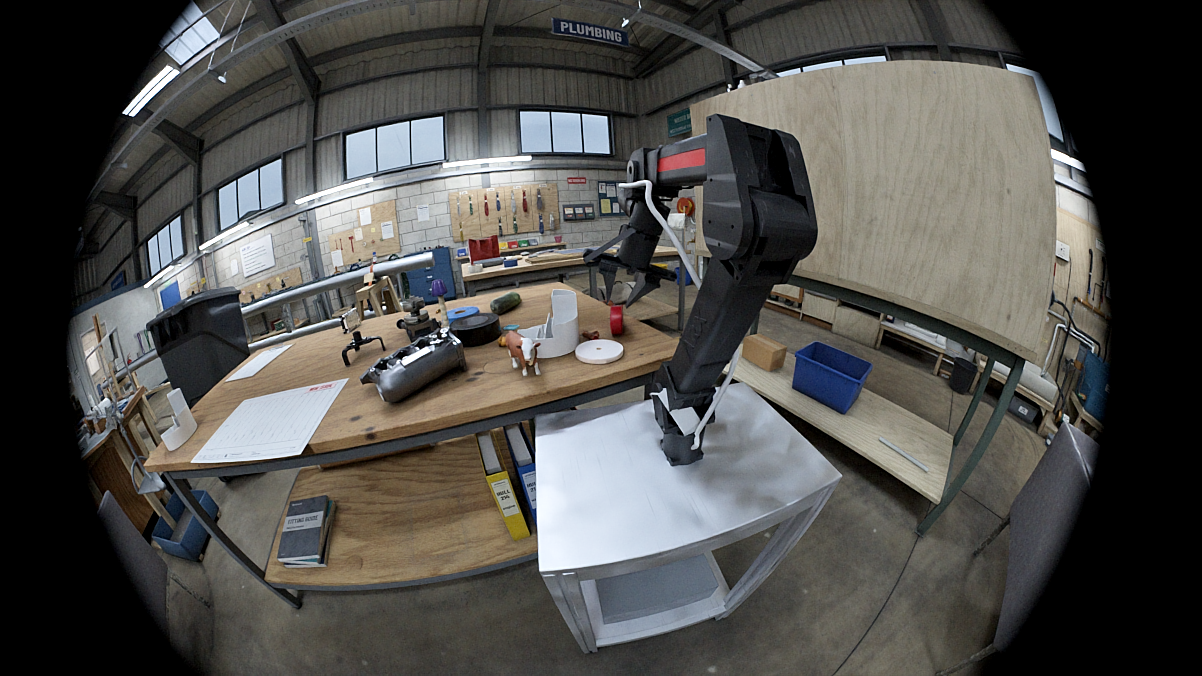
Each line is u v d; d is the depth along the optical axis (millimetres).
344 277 1769
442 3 2243
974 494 464
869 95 490
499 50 3895
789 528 387
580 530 316
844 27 1259
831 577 590
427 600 666
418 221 4473
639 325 787
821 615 475
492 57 3898
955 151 290
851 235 805
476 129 4447
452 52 3555
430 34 2839
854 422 1068
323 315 4068
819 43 1720
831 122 693
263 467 333
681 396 361
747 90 964
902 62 286
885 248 685
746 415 494
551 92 4660
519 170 4903
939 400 1201
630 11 1364
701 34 1597
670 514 327
